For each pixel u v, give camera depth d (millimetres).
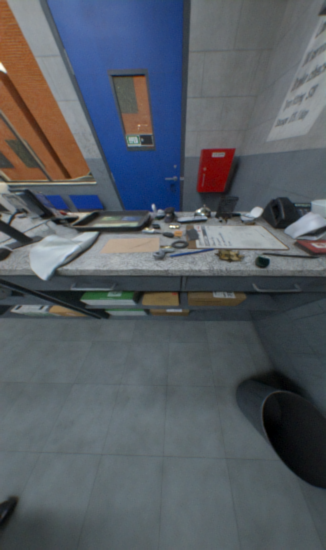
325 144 550
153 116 1122
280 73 797
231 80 966
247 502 506
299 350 660
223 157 1226
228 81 970
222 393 744
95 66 925
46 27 813
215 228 487
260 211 522
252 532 465
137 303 775
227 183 1572
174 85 988
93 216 582
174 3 752
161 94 1024
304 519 481
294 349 689
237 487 529
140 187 1625
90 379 799
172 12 772
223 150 1183
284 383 751
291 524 474
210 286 430
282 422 629
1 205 1664
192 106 1073
